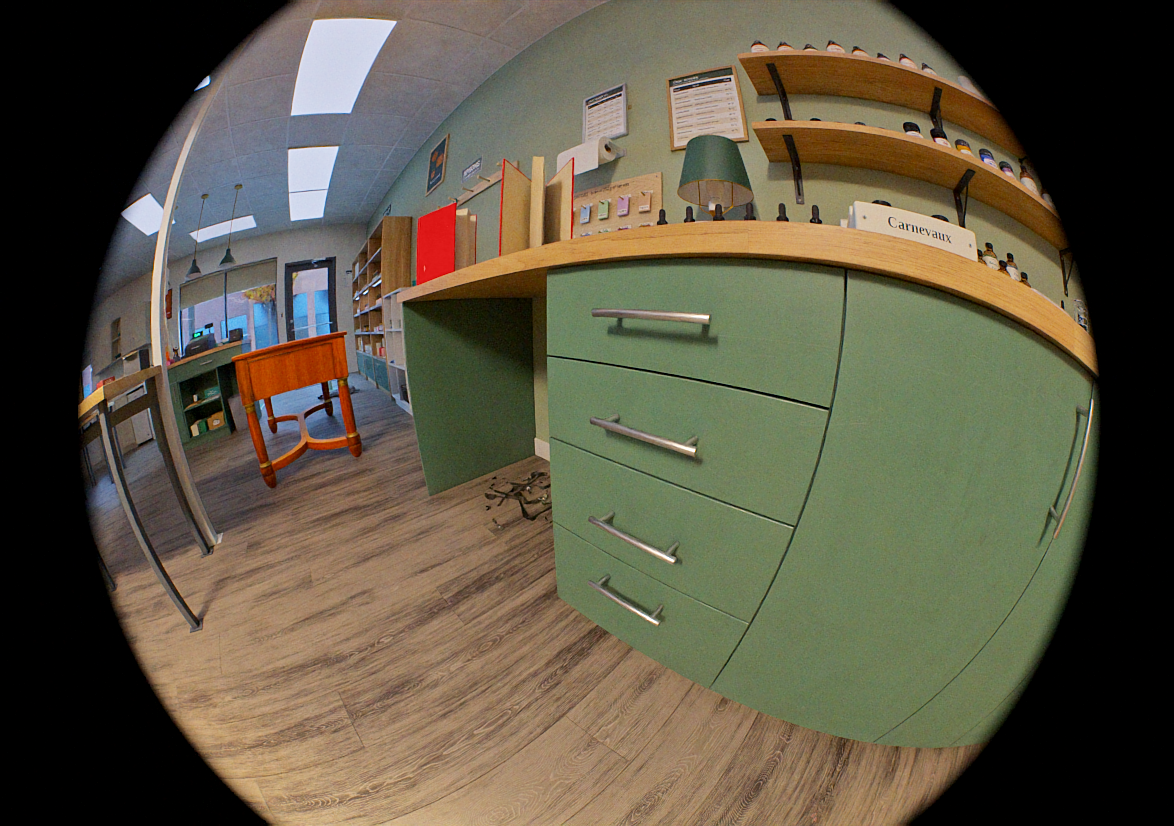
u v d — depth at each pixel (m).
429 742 0.377
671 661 0.529
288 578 0.690
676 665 0.522
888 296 0.201
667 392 0.412
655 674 0.607
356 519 1.100
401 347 2.416
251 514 0.923
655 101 0.804
